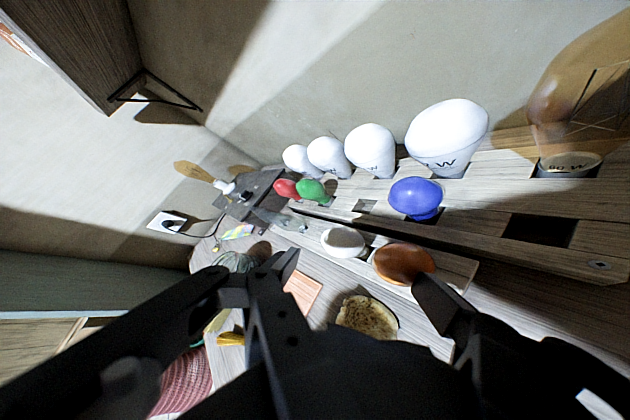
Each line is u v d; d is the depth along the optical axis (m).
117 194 0.541
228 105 0.426
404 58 0.193
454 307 0.074
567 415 0.050
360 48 0.200
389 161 0.214
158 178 0.589
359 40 0.193
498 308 0.137
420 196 0.136
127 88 0.416
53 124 0.438
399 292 0.163
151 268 0.636
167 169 0.596
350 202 0.266
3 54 0.376
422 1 0.149
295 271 0.288
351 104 0.280
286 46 0.232
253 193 0.435
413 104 0.239
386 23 0.171
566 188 0.132
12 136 0.409
